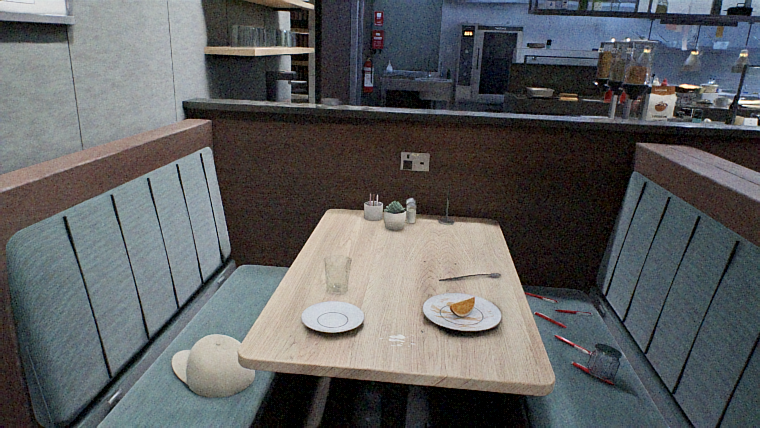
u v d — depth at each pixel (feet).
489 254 5.864
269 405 5.523
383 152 7.103
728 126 6.716
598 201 7.023
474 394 7.382
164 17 6.469
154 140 5.656
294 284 4.955
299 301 4.636
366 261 5.542
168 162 5.996
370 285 4.997
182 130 6.291
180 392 4.773
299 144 7.181
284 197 7.432
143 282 5.268
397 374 3.704
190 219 6.327
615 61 11.780
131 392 4.811
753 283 4.042
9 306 3.790
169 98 6.727
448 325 4.227
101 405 4.594
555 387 5.075
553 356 5.580
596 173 6.915
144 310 5.270
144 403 4.628
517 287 5.080
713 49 25.578
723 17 18.549
